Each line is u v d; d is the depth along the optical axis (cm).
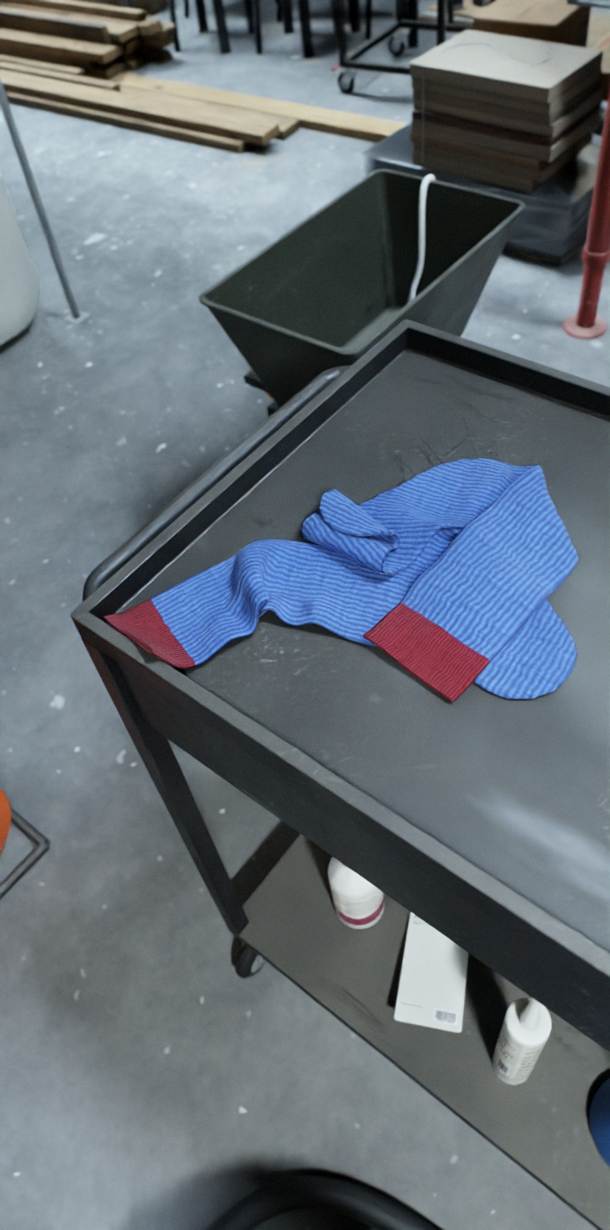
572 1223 107.4
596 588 67.3
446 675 62.9
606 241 206.9
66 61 385.8
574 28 248.2
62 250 287.5
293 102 348.7
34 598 186.3
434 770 58.7
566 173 244.5
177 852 145.3
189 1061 124.3
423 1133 115.5
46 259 284.7
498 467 75.9
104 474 210.3
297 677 64.9
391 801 57.6
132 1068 124.5
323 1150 115.4
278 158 315.6
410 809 57.1
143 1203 113.6
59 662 174.3
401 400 84.7
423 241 172.3
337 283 173.5
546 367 81.8
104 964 134.5
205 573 72.1
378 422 82.9
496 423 81.0
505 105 226.5
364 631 66.3
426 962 115.2
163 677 63.2
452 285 153.4
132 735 81.6
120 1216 113.0
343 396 84.5
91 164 330.5
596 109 236.9
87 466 213.0
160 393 229.2
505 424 80.8
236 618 68.2
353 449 80.8
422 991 112.0
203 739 70.1
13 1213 114.4
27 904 142.1
